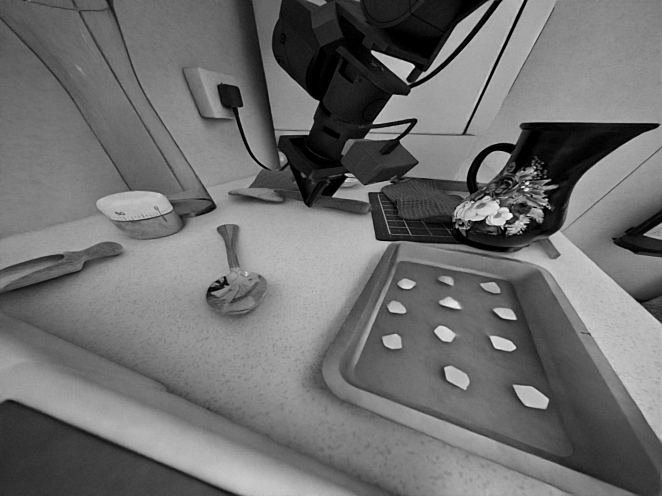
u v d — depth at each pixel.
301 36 0.179
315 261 0.217
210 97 0.374
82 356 0.078
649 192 0.852
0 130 0.228
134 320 0.149
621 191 0.877
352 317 0.129
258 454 0.054
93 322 0.147
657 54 0.619
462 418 0.101
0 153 0.232
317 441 0.094
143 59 0.308
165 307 0.160
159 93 0.338
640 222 0.937
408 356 0.128
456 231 0.251
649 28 0.593
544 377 0.119
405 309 0.157
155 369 0.120
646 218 0.919
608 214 0.952
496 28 0.315
